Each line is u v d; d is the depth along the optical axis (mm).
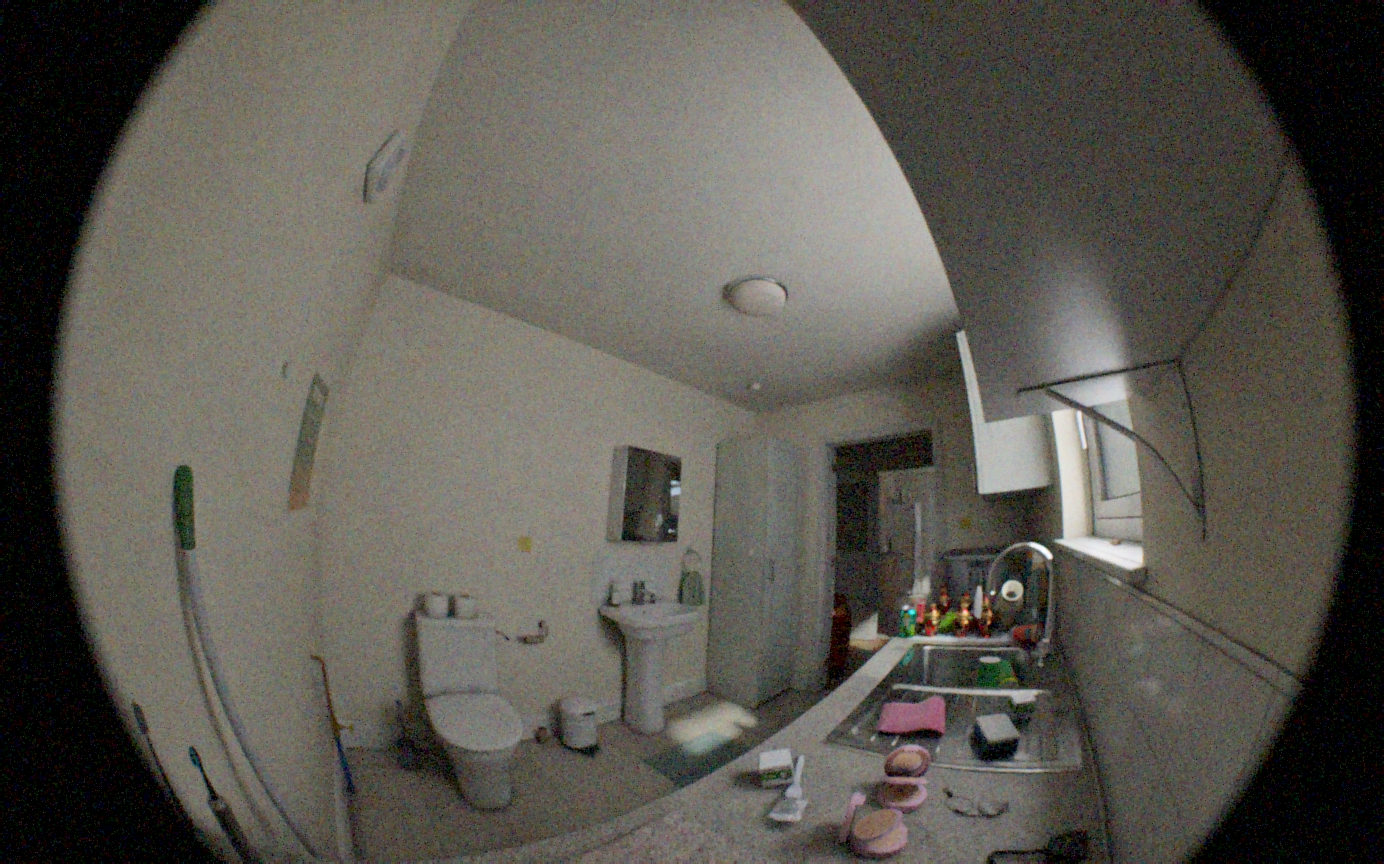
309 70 117
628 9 470
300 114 160
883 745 476
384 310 1327
